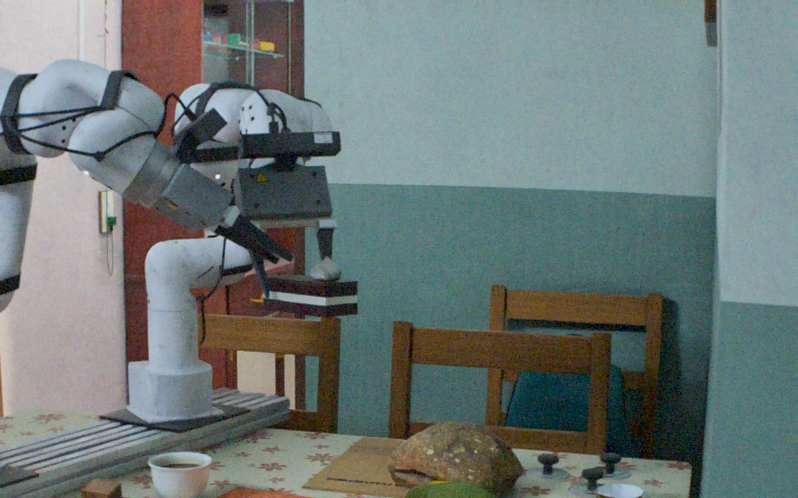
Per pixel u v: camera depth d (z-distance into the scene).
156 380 1.868
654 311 2.485
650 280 2.522
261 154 1.418
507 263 2.624
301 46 2.705
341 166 2.706
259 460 1.820
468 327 2.686
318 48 2.662
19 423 2.057
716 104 2.389
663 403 2.569
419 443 1.633
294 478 1.723
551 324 2.619
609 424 2.315
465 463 1.584
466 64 2.557
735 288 0.728
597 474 1.464
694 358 2.524
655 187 2.475
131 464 1.755
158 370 1.884
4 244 1.556
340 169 2.708
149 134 1.311
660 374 2.558
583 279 2.573
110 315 4.052
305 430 2.153
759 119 0.699
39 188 3.550
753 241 0.718
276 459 1.826
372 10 2.600
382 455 1.831
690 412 2.552
